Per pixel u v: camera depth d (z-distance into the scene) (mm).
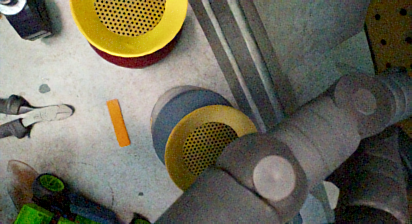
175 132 211
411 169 138
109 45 183
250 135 71
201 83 368
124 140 348
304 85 188
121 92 336
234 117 228
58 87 309
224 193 58
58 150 325
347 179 77
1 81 284
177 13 193
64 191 311
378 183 67
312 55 182
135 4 188
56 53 300
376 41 207
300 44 164
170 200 392
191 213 57
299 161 64
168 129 264
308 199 483
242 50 236
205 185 63
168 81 353
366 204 62
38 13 244
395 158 78
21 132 288
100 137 340
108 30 186
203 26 335
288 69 178
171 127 262
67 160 331
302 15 143
